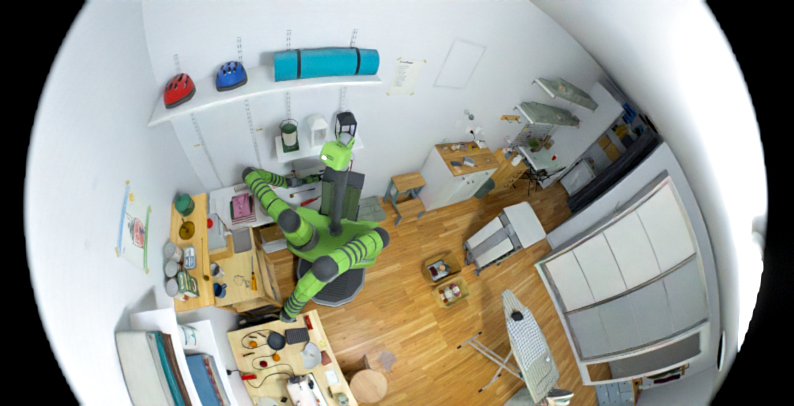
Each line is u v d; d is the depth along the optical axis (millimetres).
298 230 1122
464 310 2368
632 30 205
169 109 647
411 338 2076
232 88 766
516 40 1399
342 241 1318
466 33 1251
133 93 431
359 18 955
